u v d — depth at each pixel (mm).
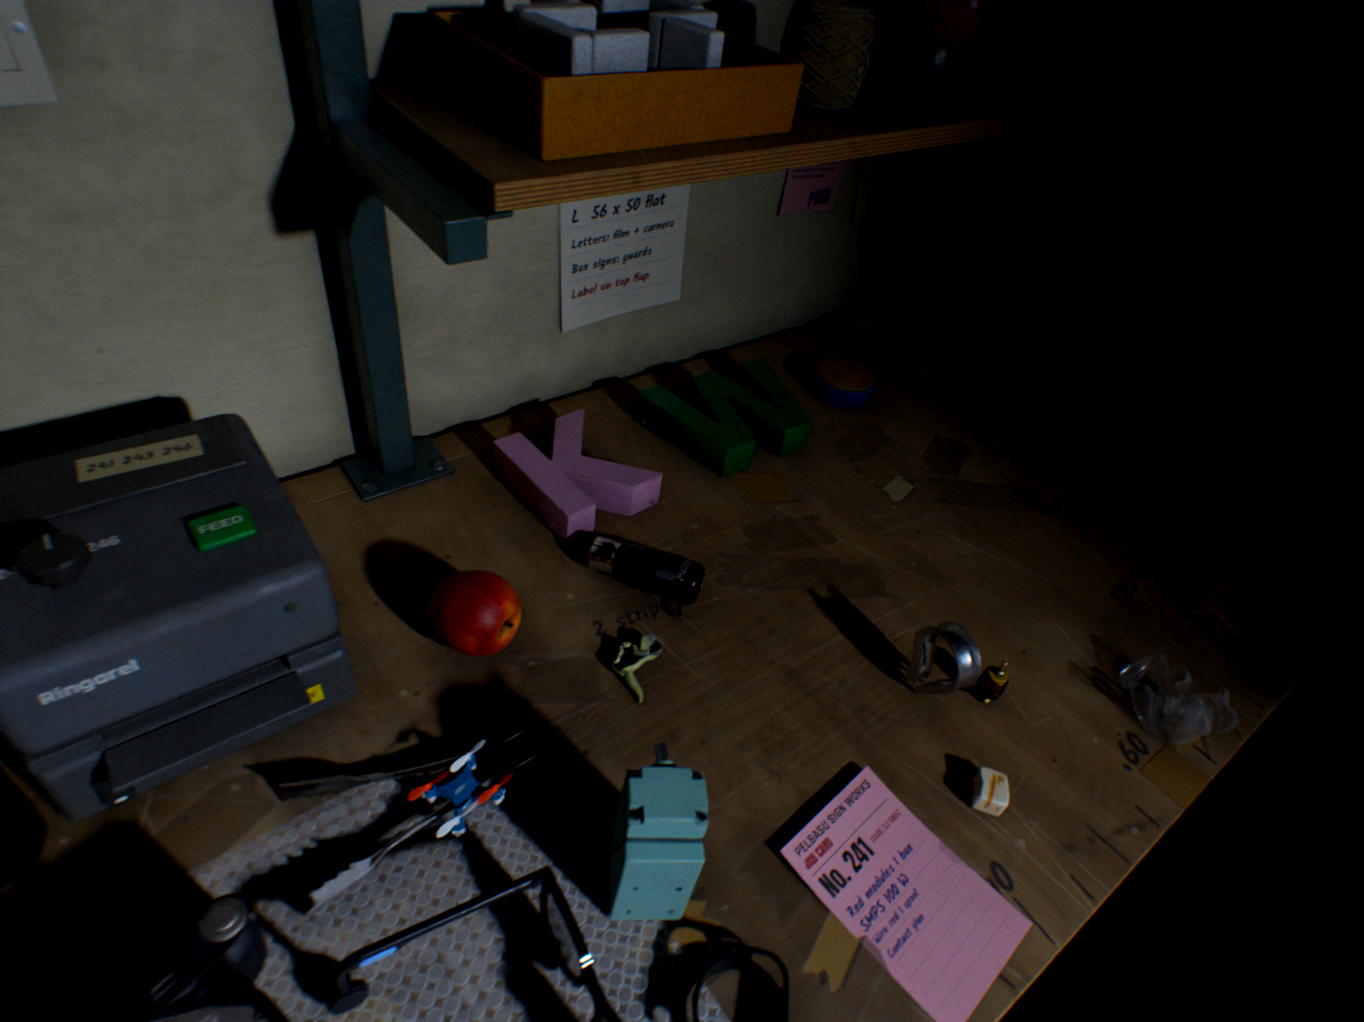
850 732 647
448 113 570
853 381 1004
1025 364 1156
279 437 772
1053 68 907
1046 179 1298
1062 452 969
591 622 700
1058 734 671
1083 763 653
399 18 619
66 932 474
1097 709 697
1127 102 880
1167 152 1576
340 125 576
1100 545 867
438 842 541
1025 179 1315
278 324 705
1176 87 978
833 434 962
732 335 1097
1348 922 1425
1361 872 1503
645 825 463
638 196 857
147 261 614
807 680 681
